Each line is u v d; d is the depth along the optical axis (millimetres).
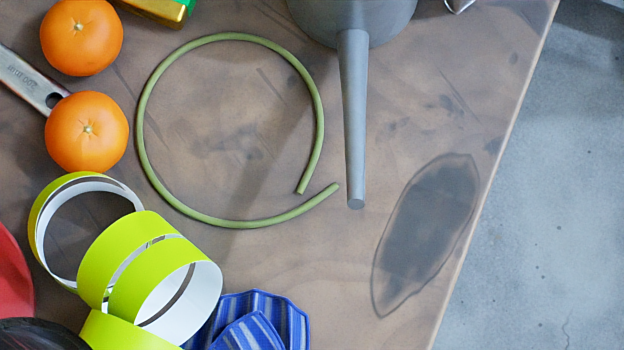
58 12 1025
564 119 1858
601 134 1854
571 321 1805
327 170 1039
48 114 1037
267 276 1023
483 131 1047
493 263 1818
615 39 1880
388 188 1037
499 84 1054
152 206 1032
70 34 1020
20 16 1060
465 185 1037
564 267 1818
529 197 1836
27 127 1043
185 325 1005
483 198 1037
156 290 1015
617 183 1841
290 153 1042
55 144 1005
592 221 1831
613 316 1807
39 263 1023
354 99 971
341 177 1038
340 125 1046
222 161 1040
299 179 1038
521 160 1846
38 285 1020
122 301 952
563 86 1866
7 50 1046
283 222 1031
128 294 950
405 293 1022
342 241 1029
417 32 1061
